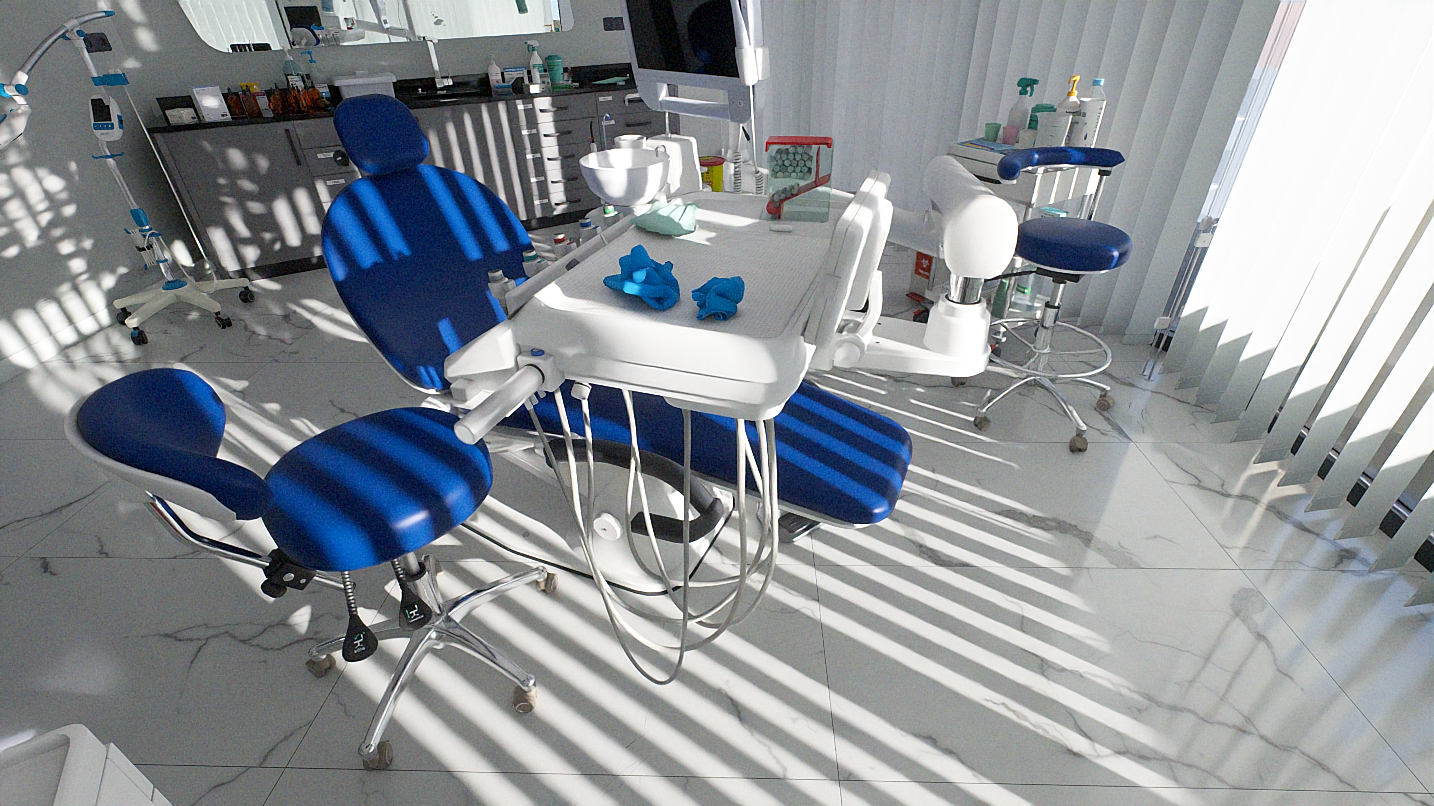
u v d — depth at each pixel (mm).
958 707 1495
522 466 1904
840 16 3810
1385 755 1385
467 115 3958
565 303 780
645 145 2120
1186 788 1337
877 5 3618
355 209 1627
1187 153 2562
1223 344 2350
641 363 720
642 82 1792
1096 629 1667
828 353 776
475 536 1996
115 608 1787
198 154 3401
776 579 1828
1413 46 1737
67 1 3144
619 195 1909
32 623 1749
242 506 962
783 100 4515
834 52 4005
